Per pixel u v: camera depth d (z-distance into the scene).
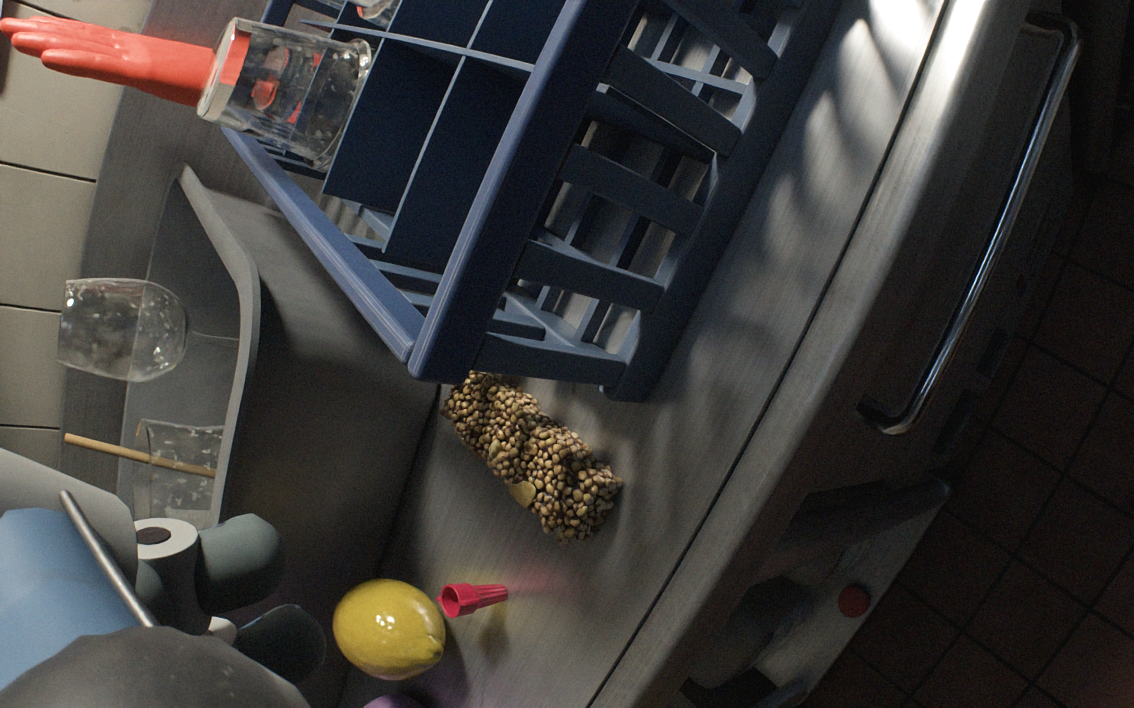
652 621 0.259
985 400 0.906
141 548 0.125
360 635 0.317
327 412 0.323
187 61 0.420
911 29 0.200
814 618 0.946
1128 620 0.702
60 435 0.605
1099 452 0.763
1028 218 0.565
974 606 0.873
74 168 0.519
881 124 0.209
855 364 0.224
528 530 0.316
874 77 0.211
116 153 0.524
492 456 0.309
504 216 0.181
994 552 0.864
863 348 0.222
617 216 0.295
